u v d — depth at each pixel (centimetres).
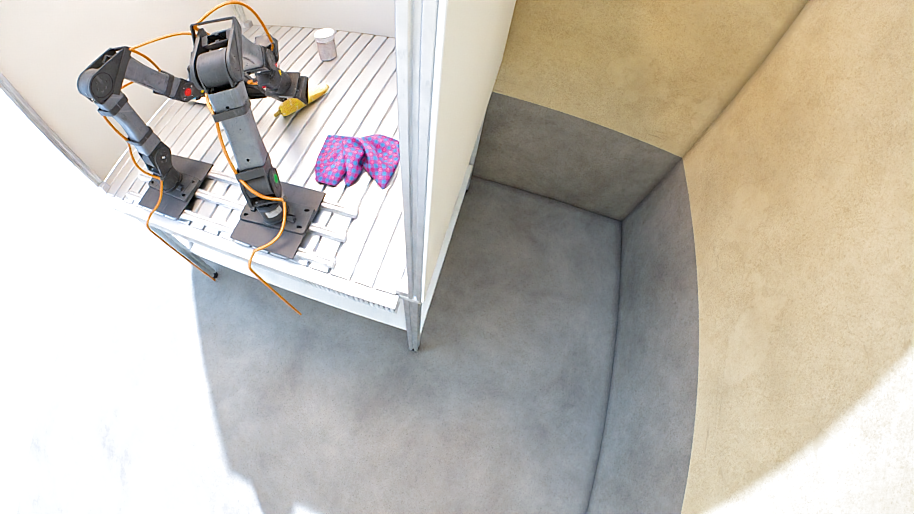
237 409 131.3
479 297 162.0
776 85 72.7
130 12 67.0
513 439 135.7
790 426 50.1
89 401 119.7
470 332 154.7
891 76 30.5
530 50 113.4
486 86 72.7
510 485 127.2
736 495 56.9
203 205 80.7
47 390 115.9
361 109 97.7
